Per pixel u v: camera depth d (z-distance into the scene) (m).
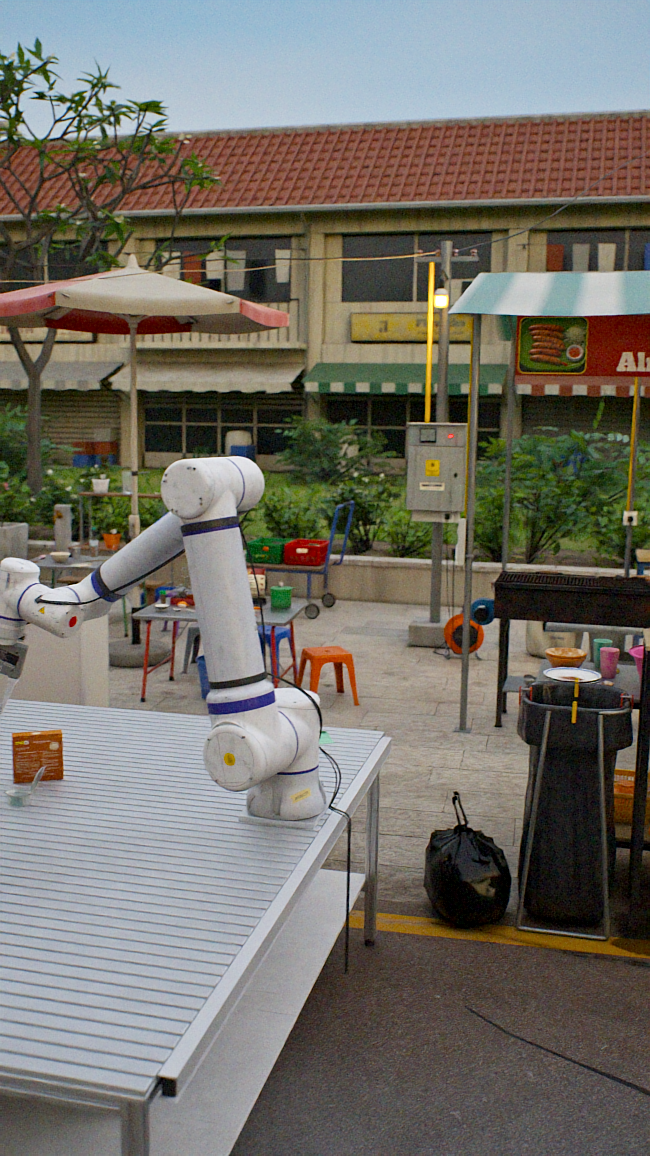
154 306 6.189
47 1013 1.800
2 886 2.266
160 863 2.396
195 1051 1.717
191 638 7.023
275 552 9.038
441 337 7.707
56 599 2.714
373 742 3.297
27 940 2.038
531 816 3.535
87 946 2.020
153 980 1.904
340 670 6.582
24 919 2.121
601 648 4.100
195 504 2.414
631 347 5.360
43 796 2.794
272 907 2.199
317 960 2.935
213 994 1.867
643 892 3.913
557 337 5.440
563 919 3.621
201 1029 1.760
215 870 2.364
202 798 2.800
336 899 3.305
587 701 3.770
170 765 3.056
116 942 2.037
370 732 3.399
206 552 2.438
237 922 2.126
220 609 2.445
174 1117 2.270
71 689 5.204
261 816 2.631
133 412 7.114
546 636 7.571
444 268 7.630
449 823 4.547
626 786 4.080
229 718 2.449
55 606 2.699
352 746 3.254
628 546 7.747
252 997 2.744
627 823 4.005
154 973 1.927
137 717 3.531
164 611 6.350
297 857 2.440
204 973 1.938
